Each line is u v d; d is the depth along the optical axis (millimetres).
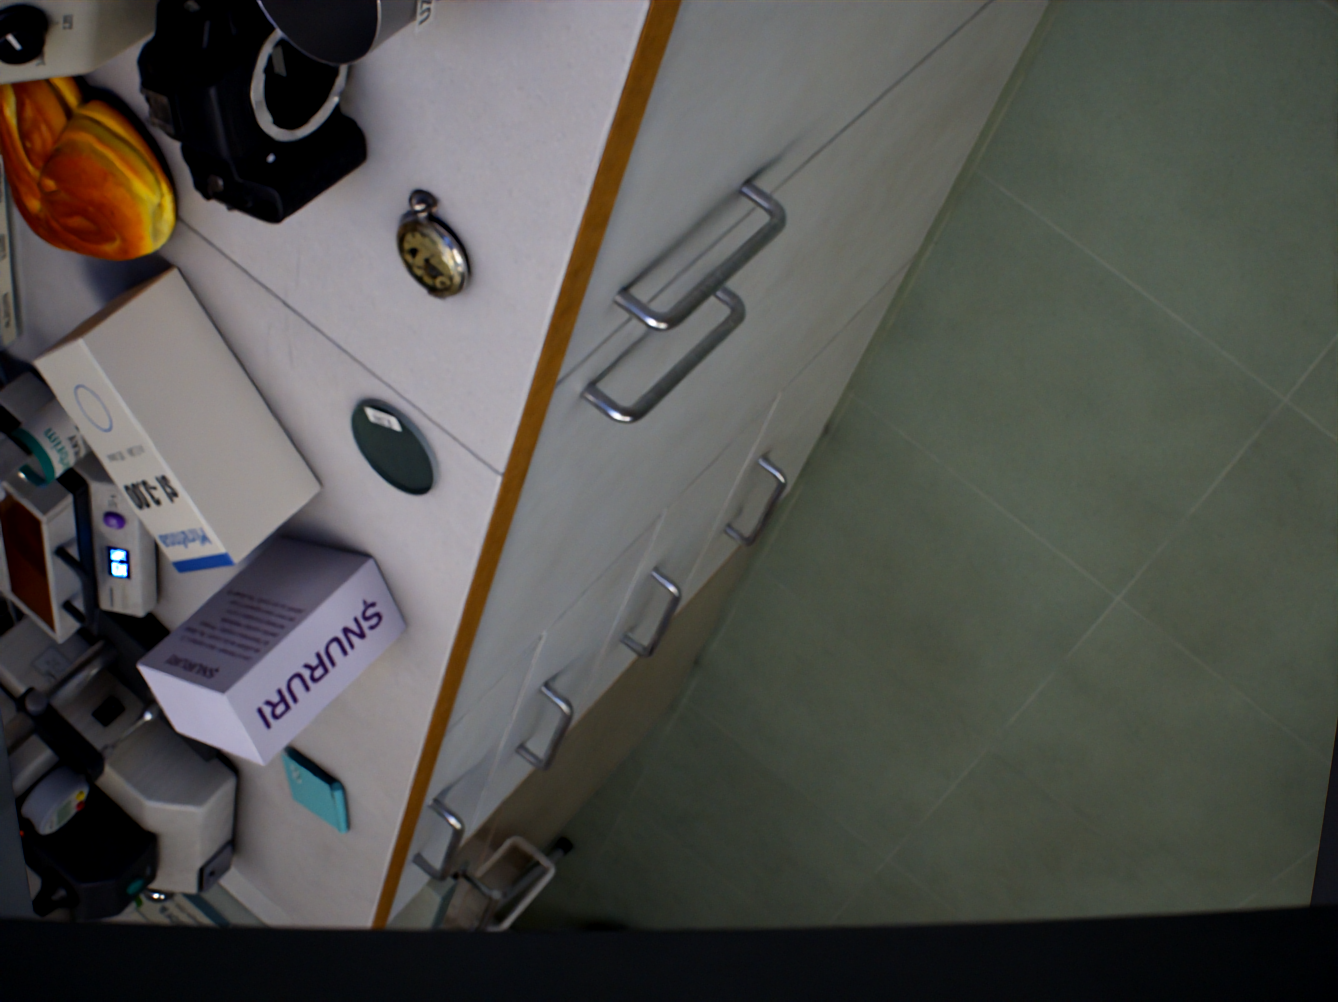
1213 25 1558
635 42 742
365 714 1311
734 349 1368
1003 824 2493
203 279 1073
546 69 783
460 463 1022
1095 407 1929
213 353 1094
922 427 2113
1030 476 2053
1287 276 1674
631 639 1807
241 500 1097
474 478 1022
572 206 829
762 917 3081
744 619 2568
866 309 1771
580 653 1665
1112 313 1836
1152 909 2405
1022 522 2107
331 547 1181
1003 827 2498
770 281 1320
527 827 2205
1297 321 1698
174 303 1079
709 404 1424
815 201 1273
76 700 1535
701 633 2406
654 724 2897
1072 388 1933
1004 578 2185
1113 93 1671
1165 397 1860
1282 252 1661
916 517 2215
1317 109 1544
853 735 2581
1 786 102
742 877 3035
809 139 1143
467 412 986
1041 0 1497
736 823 2934
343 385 1048
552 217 842
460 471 1027
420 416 1017
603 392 1123
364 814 1433
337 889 1585
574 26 756
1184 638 2057
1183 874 2319
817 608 2449
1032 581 2158
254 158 852
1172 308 1784
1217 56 1575
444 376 978
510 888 3221
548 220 845
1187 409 1851
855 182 1344
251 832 1634
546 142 812
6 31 784
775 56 962
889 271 1740
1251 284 1706
